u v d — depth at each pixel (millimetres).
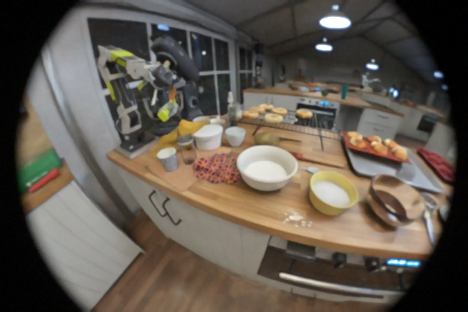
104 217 605
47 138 457
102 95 798
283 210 295
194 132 495
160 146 584
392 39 3080
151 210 706
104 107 838
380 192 266
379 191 269
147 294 640
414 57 2961
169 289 698
